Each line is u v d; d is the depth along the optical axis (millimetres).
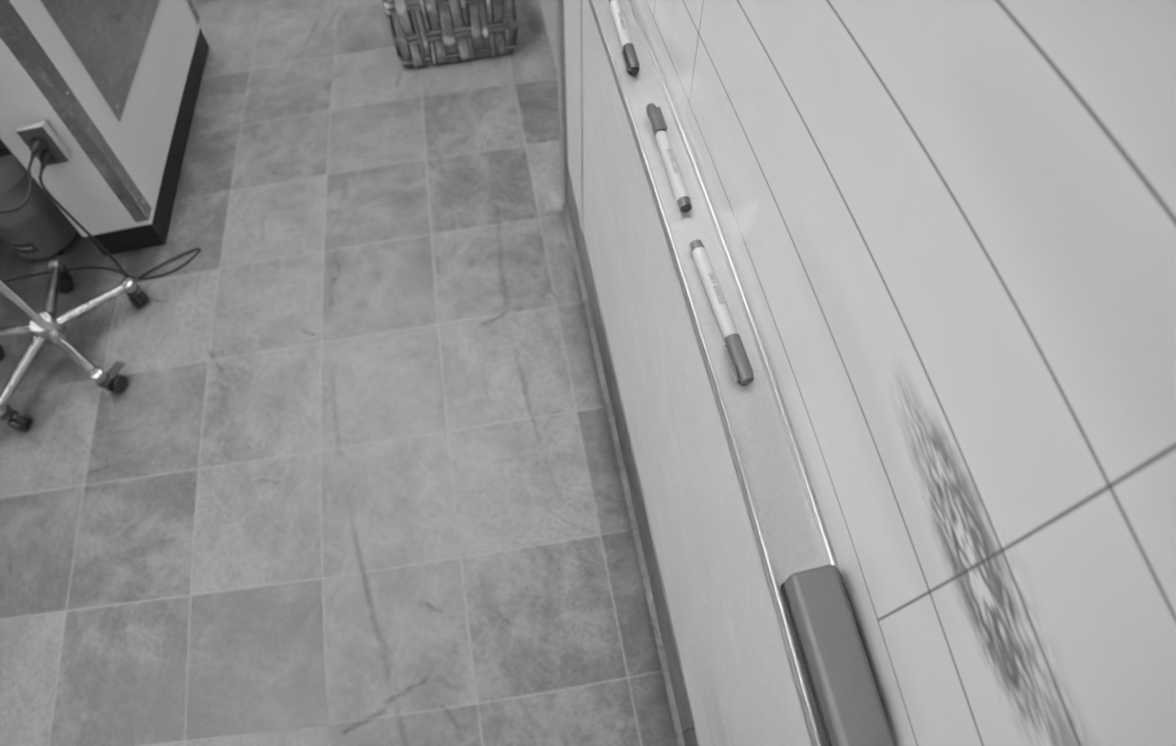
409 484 1609
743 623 797
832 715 405
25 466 1620
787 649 451
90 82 1616
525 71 2345
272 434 1671
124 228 1875
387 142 2174
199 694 1367
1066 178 221
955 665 332
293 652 1417
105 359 1778
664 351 1021
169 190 2035
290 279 1905
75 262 1949
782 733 695
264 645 1422
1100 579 229
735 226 581
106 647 1408
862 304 386
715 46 551
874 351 380
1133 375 206
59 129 1561
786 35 419
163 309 1859
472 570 1511
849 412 423
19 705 1341
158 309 1859
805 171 430
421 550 1532
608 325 1586
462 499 1592
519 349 1790
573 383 1741
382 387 1736
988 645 301
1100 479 225
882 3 310
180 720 1339
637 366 1278
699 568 999
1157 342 195
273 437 1667
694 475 946
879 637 417
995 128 252
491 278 1902
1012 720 288
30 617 1435
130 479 1607
